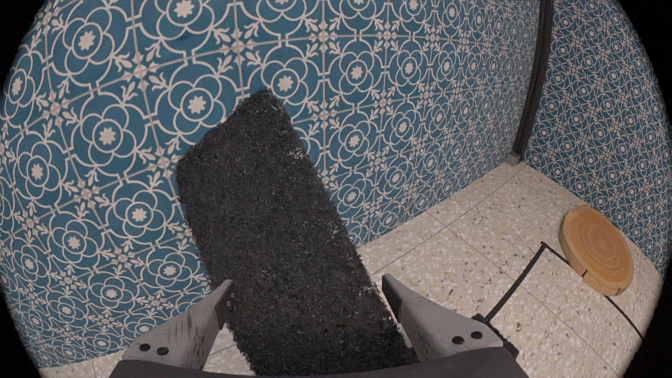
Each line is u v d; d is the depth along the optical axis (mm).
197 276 344
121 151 214
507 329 366
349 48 302
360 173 426
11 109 102
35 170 152
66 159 176
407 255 517
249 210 145
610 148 504
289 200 143
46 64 119
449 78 433
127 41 168
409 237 555
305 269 136
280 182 143
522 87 645
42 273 187
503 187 698
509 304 406
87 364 268
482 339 76
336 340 127
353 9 275
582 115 566
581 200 643
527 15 491
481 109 551
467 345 75
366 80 341
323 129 345
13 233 142
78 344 254
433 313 99
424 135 471
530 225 569
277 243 142
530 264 473
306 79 295
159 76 204
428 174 545
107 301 269
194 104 239
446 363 60
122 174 225
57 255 200
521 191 683
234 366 336
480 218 596
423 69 387
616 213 523
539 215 597
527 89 676
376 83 353
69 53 134
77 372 243
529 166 800
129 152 220
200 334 89
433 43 370
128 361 54
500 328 371
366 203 473
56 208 185
